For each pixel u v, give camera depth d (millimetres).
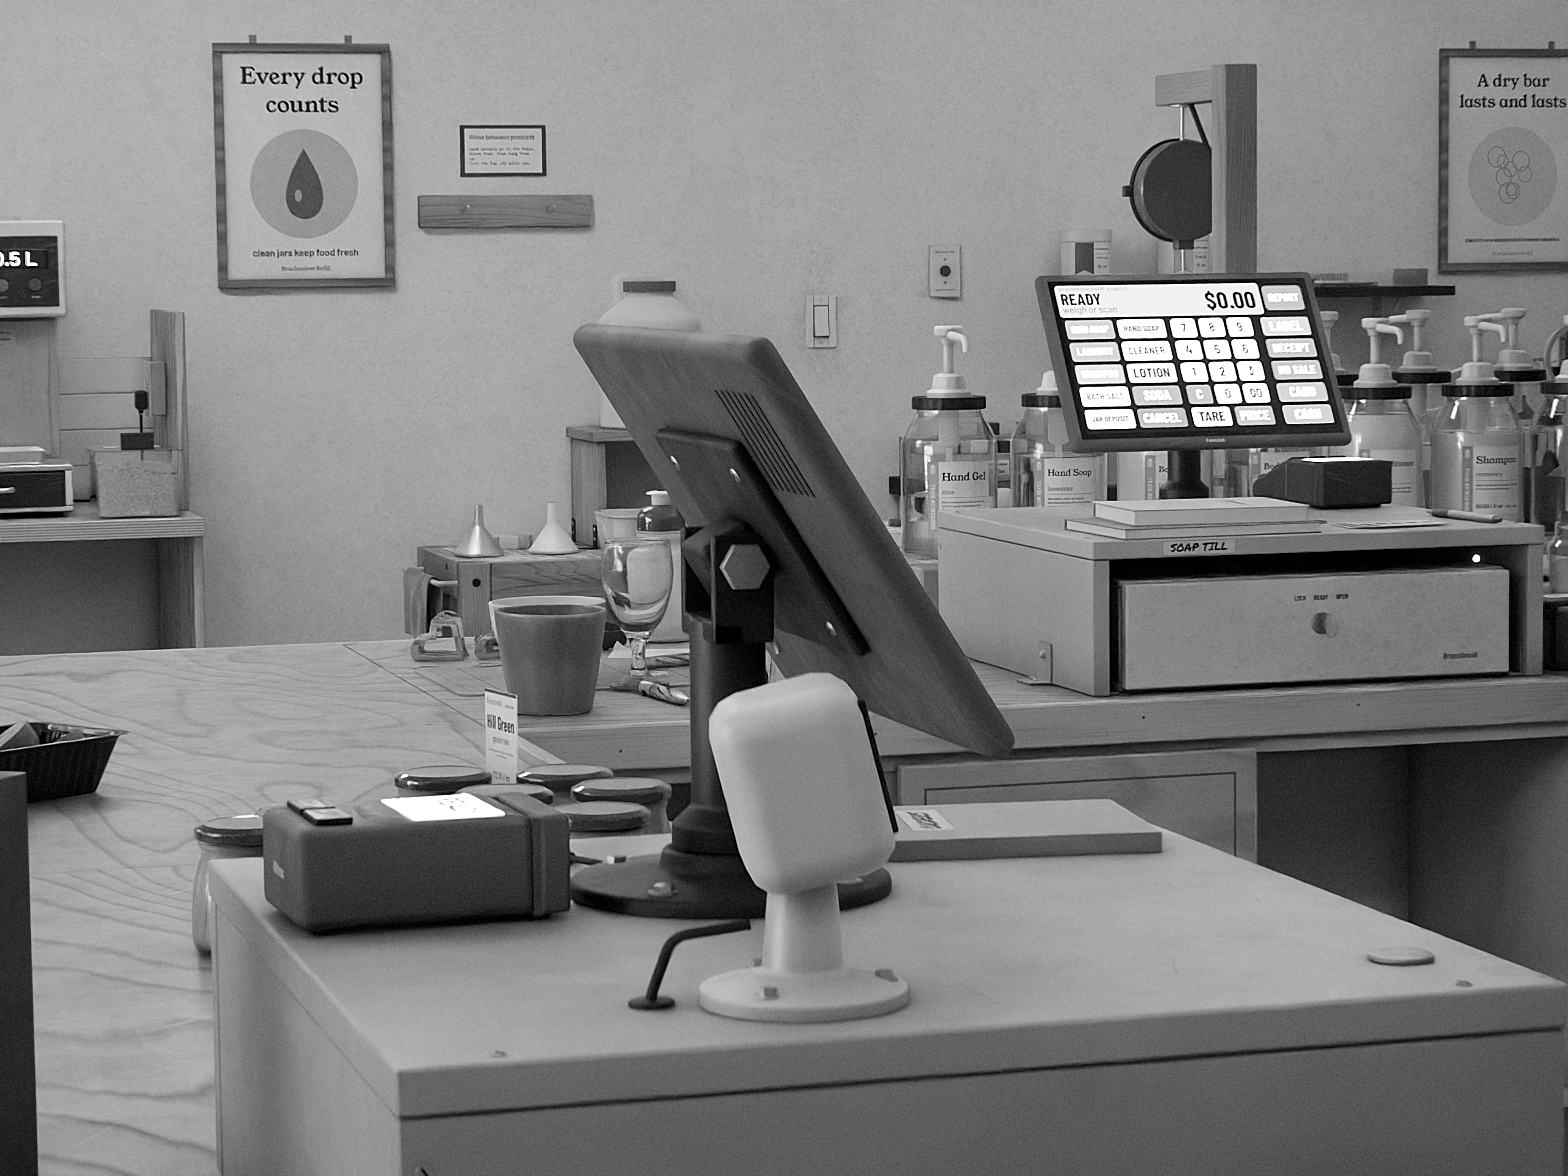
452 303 8121
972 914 1613
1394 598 3684
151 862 2693
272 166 7976
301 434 8052
